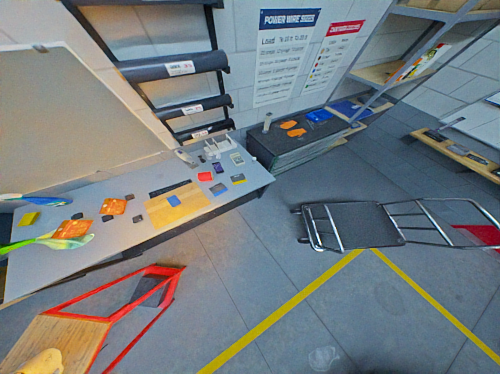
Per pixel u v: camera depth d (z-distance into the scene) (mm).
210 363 1098
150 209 915
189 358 1109
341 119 1440
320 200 1921
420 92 1477
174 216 895
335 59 1035
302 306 1306
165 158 1138
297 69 953
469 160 1287
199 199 966
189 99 791
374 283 1423
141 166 1091
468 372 1121
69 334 597
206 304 1289
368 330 1233
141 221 875
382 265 1515
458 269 1520
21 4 360
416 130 1521
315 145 1390
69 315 643
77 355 566
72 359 560
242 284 1380
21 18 375
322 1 668
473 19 787
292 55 842
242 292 1346
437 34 782
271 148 1170
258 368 1094
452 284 1442
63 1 329
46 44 422
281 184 2042
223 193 1003
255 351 1142
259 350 1145
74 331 602
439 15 746
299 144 1209
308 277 1431
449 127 1423
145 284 1173
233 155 1127
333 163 2305
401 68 958
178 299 1301
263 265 1475
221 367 1090
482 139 1283
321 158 2357
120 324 1199
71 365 552
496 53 1060
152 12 466
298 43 793
